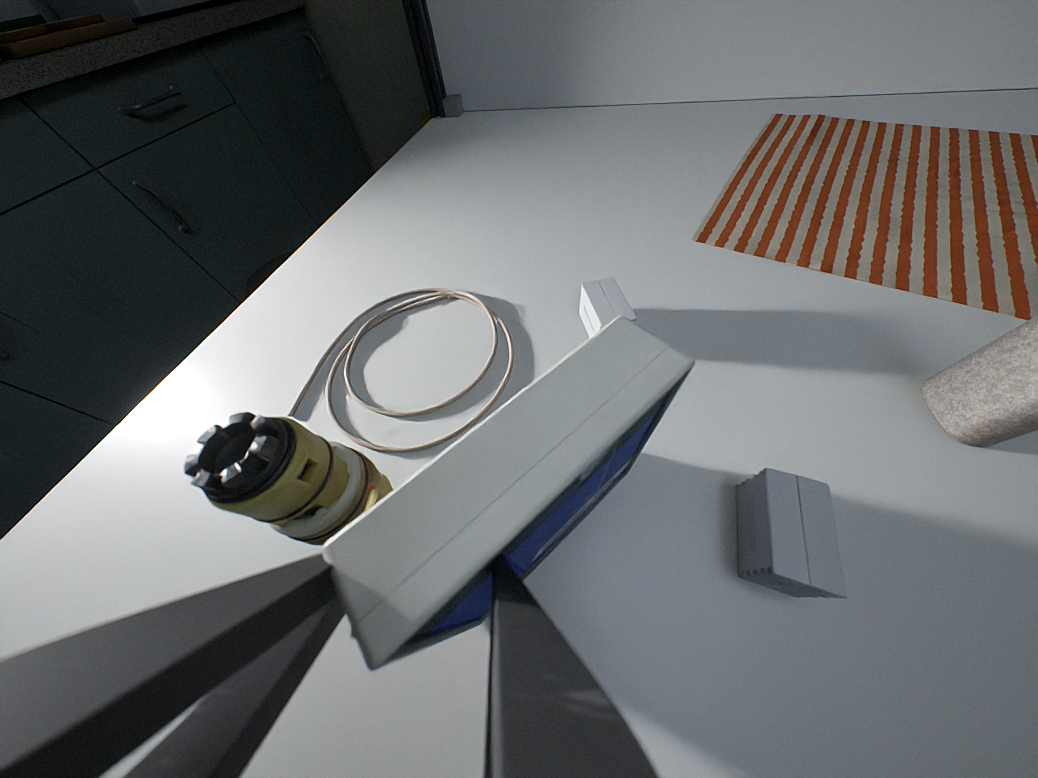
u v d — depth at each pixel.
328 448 0.134
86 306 0.810
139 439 0.252
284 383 0.270
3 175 0.672
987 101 0.433
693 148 0.440
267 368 0.282
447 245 0.364
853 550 0.165
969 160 0.355
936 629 0.145
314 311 0.321
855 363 0.227
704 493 0.188
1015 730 0.127
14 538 0.215
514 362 0.258
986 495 0.173
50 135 0.719
